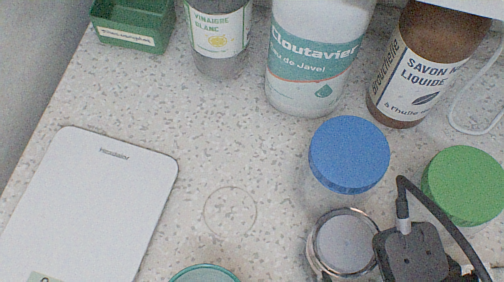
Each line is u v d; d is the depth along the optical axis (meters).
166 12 0.694
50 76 0.731
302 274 0.610
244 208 0.642
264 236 0.628
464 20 0.495
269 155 0.672
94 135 0.659
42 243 0.601
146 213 0.618
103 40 0.728
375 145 0.542
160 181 0.635
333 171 0.529
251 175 0.660
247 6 0.594
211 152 0.672
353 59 0.581
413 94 0.601
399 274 0.390
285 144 0.679
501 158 0.676
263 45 0.742
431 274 0.395
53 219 0.613
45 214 0.615
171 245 0.621
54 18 0.700
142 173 0.639
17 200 0.640
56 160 0.644
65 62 0.763
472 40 0.507
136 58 0.729
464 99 0.712
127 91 0.707
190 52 0.735
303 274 0.610
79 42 0.789
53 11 0.693
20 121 0.686
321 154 0.536
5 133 0.659
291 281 0.606
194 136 0.681
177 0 0.772
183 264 0.612
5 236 0.603
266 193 0.650
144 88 0.709
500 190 0.524
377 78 0.640
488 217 0.512
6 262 0.591
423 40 0.520
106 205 0.621
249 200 0.646
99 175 0.637
